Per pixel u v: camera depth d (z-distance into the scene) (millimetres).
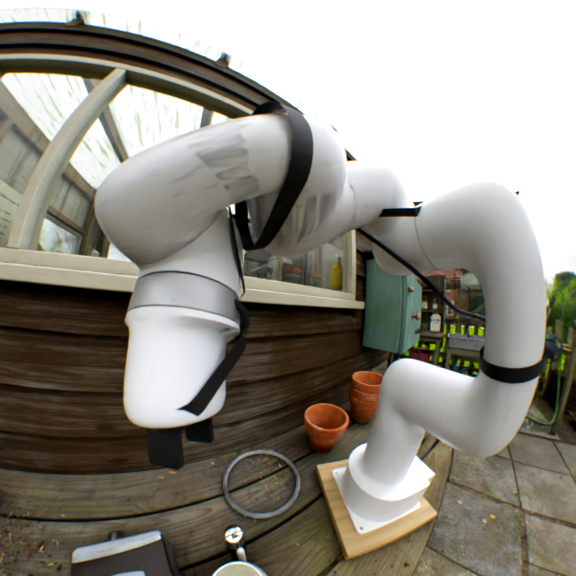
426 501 110
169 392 51
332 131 70
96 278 162
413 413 127
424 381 133
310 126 60
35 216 95
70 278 134
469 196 70
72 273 136
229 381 327
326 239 138
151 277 67
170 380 54
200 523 101
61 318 137
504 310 57
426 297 2056
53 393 111
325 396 533
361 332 670
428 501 114
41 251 107
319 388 502
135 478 131
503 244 54
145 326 57
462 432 71
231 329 96
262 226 117
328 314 527
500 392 53
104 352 187
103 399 173
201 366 70
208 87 253
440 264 119
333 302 485
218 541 81
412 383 143
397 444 137
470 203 70
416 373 149
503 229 53
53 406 104
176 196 50
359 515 118
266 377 383
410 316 549
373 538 80
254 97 343
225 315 84
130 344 54
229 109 310
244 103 330
